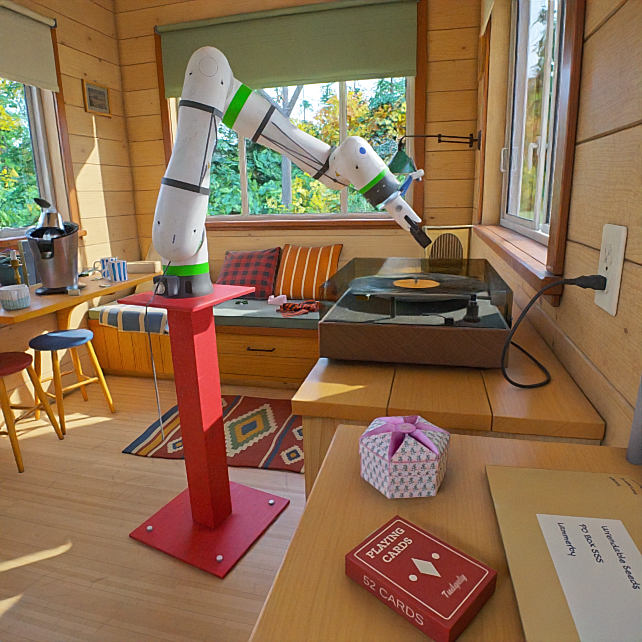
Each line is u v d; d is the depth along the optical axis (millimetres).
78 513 1630
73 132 2625
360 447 455
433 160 2683
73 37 2572
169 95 2918
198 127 1063
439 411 645
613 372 582
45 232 1802
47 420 2350
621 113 574
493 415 628
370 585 323
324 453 715
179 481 1818
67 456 2008
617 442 559
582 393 684
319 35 2621
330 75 2664
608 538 345
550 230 854
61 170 2563
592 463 472
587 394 675
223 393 2644
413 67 2547
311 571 347
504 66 2000
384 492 435
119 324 2703
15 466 1931
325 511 415
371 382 751
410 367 811
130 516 1614
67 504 1680
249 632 1160
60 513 1630
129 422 2317
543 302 964
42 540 1493
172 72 2881
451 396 690
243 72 2777
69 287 1839
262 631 297
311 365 2536
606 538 346
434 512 409
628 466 463
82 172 2714
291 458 1958
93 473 1878
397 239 2853
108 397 2394
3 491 1757
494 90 2035
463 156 2638
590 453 490
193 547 1447
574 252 763
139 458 1987
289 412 2381
